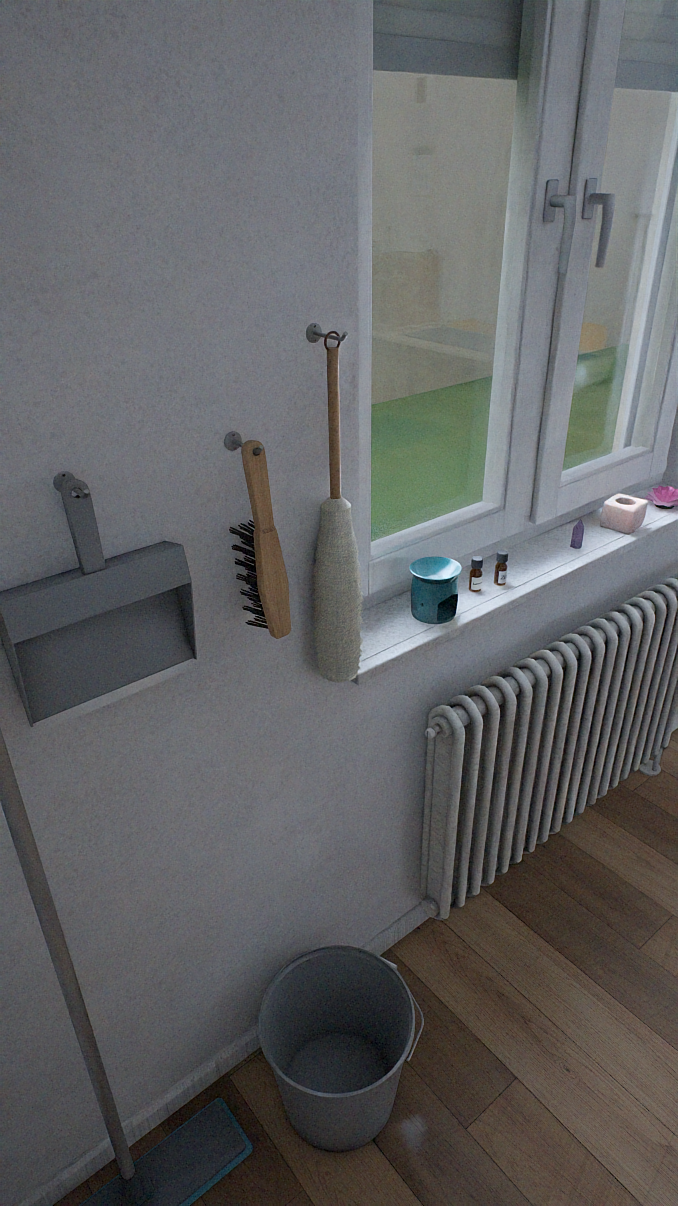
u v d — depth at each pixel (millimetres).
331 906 1612
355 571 1150
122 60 763
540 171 1335
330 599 1164
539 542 1776
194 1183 1387
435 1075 1563
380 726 1476
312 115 912
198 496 1015
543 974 1755
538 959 1788
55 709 955
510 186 1381
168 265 871
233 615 1133
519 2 1304
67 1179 1374
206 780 1230
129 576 932
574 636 1667
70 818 1085
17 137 732
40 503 883
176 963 1358
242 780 1284
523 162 1338
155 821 1193
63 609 889
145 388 910
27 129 735
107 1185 1386
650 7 1505
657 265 1888
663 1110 1500
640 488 2037
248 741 1257
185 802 1218
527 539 1791
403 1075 1564
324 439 1115
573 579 1732
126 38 758
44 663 937
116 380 884
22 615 862
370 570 1451
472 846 1711
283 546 1143
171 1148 1437
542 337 1510
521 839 1802
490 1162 1426
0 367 800
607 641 1727
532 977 1749
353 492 1192
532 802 1804
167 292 883
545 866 2023
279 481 1092
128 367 887
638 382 2037
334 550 1127
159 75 790
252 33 833
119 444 917
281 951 1557
